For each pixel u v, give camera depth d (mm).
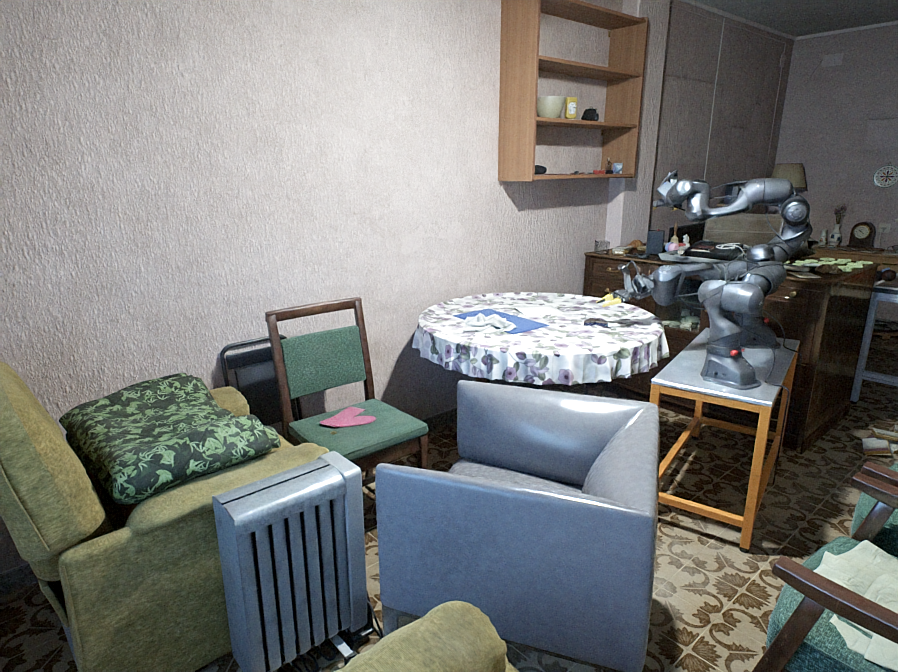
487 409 2013
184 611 1636
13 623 1973
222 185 2317
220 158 2291
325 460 1730
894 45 5032
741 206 2594
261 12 2283
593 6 3193
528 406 1958
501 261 3491
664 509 2588
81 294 2074
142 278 2193
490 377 2365
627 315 2893
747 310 2192
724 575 2175
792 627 1255
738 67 4945
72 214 2007
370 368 2622
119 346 2190
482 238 3344
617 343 2434
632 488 1411
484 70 3095
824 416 3253
